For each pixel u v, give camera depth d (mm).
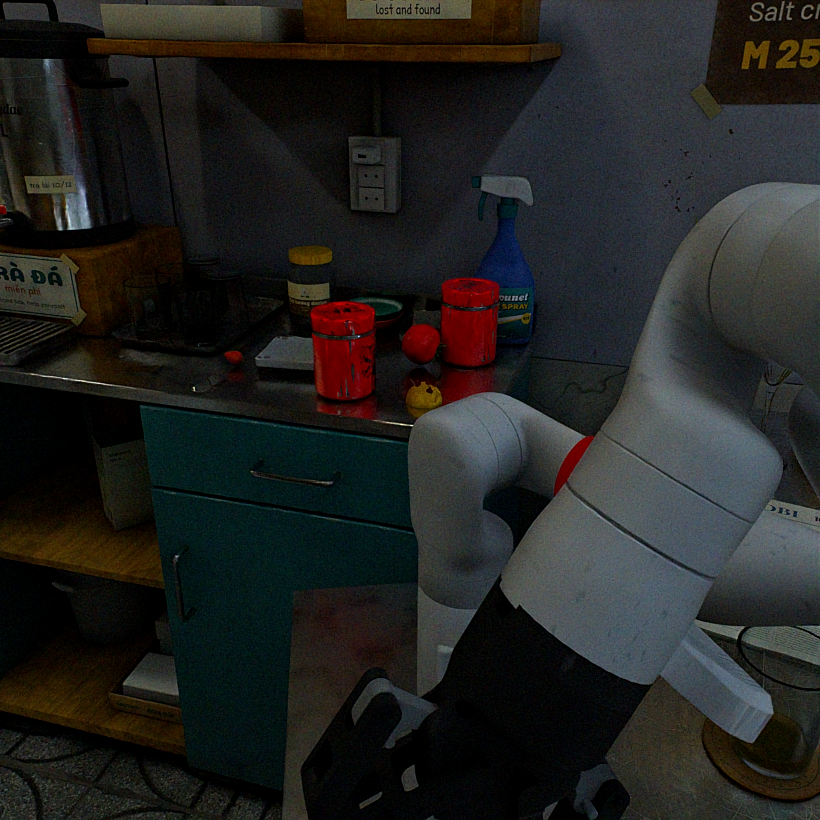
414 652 908
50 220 1347
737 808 617
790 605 532
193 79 1454
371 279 1504
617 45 1237
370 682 337
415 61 1057
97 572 1390
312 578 1219
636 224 1329
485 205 1388
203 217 1557
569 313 1419
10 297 1390
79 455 1759
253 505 1198
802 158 1225
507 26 1052
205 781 1531
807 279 281
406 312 1475
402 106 1364
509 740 323
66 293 1353
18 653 1692
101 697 1607
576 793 373
